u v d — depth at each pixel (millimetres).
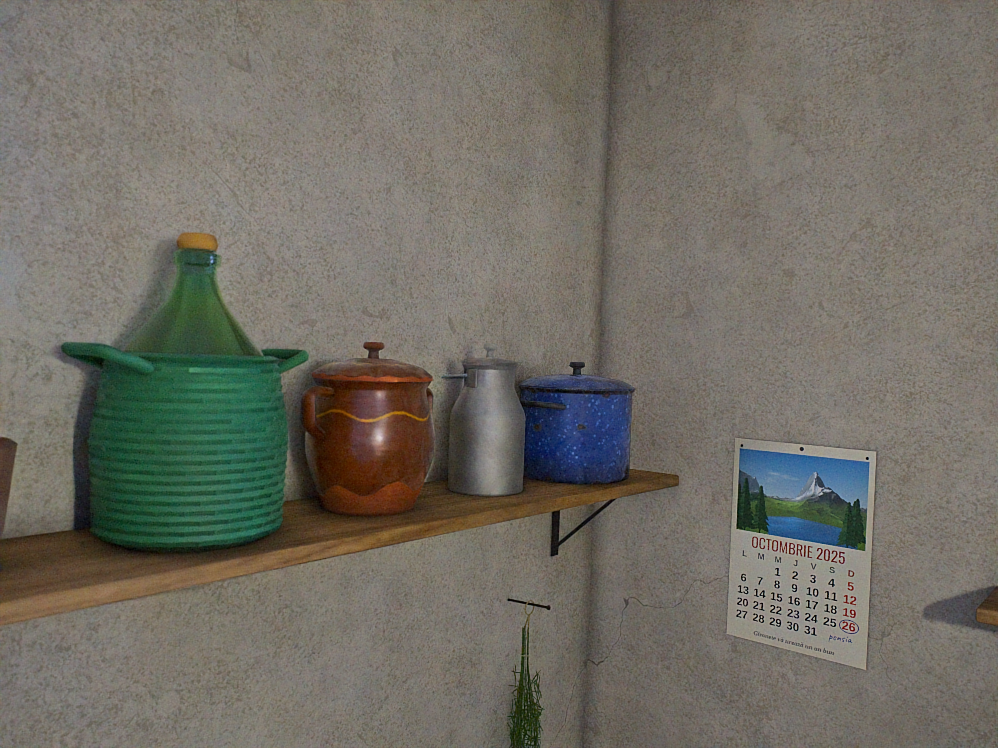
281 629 1242
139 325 1054
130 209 1038
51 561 852
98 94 1002
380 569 1391
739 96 1670
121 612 1052
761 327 1638
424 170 1430
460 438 1350
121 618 1052
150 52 1049
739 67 1670
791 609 1593
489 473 1335
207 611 1145
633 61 1828
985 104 1392
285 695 1253
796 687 1590
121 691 1056
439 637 1511
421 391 1170
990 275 1385
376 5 1331
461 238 1509
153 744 1093
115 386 892
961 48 1415
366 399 1116
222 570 879
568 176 1758
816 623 1563
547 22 1678
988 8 1390
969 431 1404
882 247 1495
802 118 1588
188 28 1087
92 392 1012
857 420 1521
